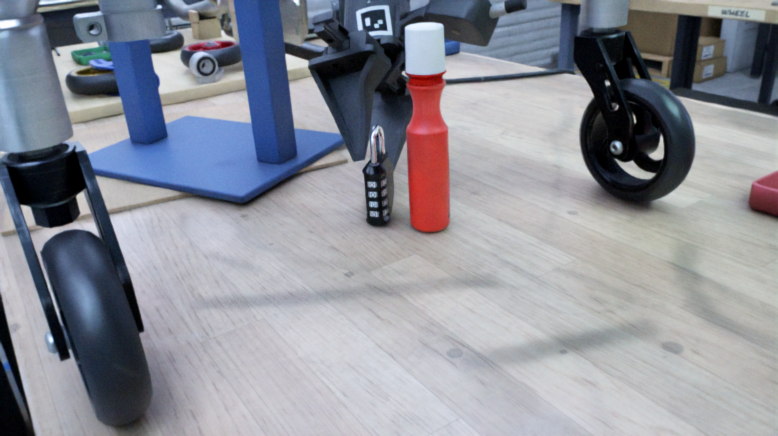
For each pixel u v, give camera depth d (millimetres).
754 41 4436
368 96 504
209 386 358
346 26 547
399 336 391
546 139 696
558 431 313
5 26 282
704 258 453
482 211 542
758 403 323
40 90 299
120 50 677
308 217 551
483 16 504
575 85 889
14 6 286
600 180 552
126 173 637
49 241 310
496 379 350
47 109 304
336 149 705
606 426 315
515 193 572
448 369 360
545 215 529
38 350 398
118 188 625
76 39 3085
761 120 713
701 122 718
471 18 494
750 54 4461
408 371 361
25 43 290
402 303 423
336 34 489
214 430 327
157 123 721
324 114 830
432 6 509
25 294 460
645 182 517
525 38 4589
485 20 508
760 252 456
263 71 597
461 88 909
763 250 458
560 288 429
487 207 549
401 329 397
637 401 329
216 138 722
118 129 806
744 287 417
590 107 538
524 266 457
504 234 503
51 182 314
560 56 2237
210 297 443
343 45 496
